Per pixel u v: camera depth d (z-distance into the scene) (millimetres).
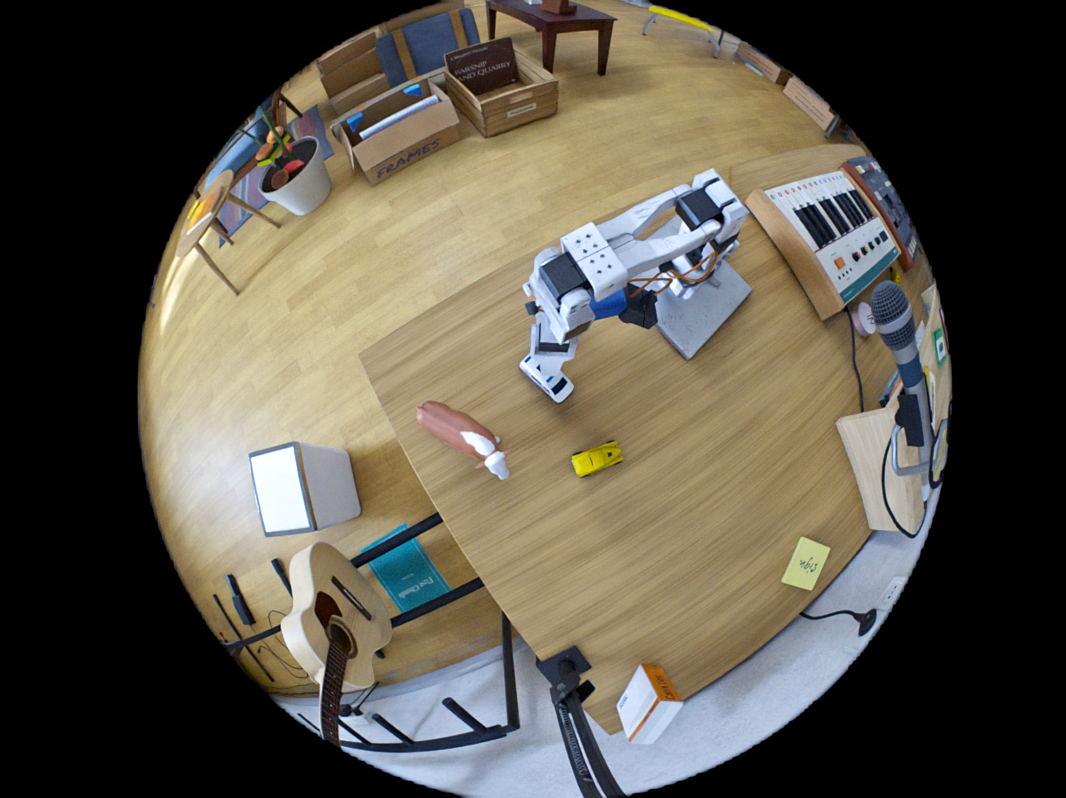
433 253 1352
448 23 1138
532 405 534
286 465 883
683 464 525
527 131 1445
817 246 531
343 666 689
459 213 1377
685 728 407
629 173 1416
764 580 500
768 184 600
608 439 529
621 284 311
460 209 1380
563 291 304
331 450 1098
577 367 542
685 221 320
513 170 1409
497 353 543
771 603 493
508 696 580
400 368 539
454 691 942
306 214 1385
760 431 532
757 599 495
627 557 506
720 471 524
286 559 1183
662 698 371
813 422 535
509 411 532
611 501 517
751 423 534
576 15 1034
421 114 1167
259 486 872
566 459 524
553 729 579
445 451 524
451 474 520
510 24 1637
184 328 1311
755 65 1617
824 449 529
